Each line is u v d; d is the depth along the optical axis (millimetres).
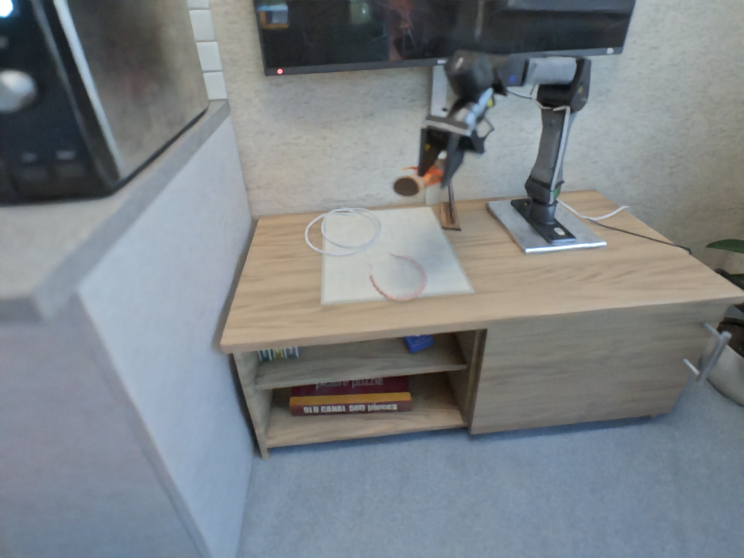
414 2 734
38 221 383
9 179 399
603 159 1008
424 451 849
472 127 526
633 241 824
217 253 713
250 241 974
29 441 428
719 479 774
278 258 830
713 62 908
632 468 799
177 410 507
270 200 988
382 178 983
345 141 929
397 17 744
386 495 777
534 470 805
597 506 743
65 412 410
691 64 906
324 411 863
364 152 946
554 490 771
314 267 795
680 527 709
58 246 339
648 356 747
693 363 769
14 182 404
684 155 1022
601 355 734
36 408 403
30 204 419
